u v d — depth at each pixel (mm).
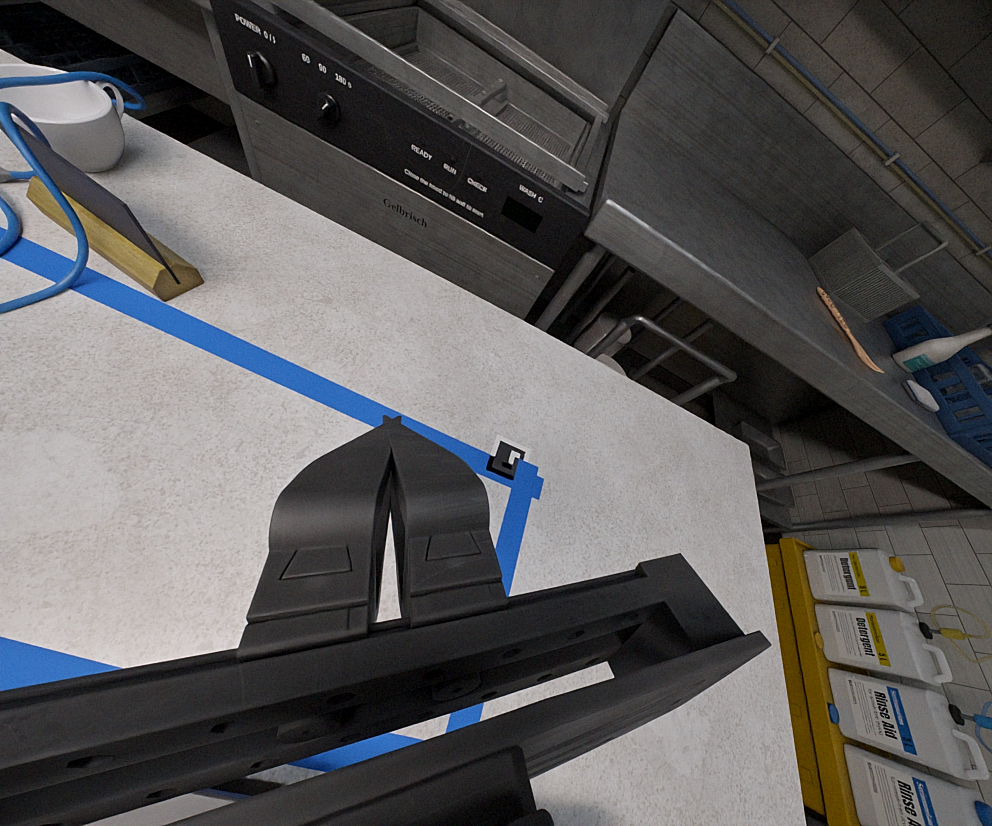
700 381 1687
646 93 867
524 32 784
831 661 1044
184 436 258
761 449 1613
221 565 233
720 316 628
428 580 60
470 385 392
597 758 273
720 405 1636
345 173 593
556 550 344
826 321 793
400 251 712
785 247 962
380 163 555
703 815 284
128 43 590
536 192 527
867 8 663
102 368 254
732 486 506
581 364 488
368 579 58
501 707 263
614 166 659
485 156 502
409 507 67
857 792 857
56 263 273
